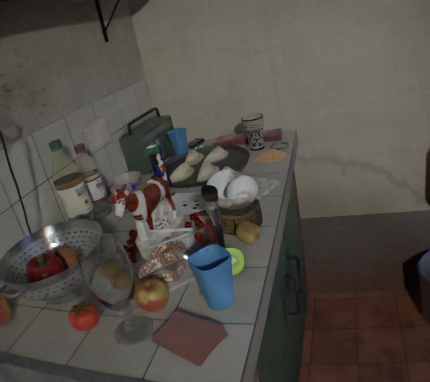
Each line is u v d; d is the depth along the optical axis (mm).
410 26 1206
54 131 979
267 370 791
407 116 1355
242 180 793
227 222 827
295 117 1472
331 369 1403
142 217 776
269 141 1378
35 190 898
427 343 1386
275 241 806
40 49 943
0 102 809
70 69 1070
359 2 1216
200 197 1045
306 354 1504
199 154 1356
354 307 1687
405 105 1338
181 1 1366
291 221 1323
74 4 1086
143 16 1426
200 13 1372
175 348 548
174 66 1494
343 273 1751
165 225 857
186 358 534
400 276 1681
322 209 1625
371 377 1319
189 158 1298
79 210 927
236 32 1375
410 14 1187
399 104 1343
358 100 1378
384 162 1461
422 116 1339
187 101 1551
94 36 1193
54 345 608
